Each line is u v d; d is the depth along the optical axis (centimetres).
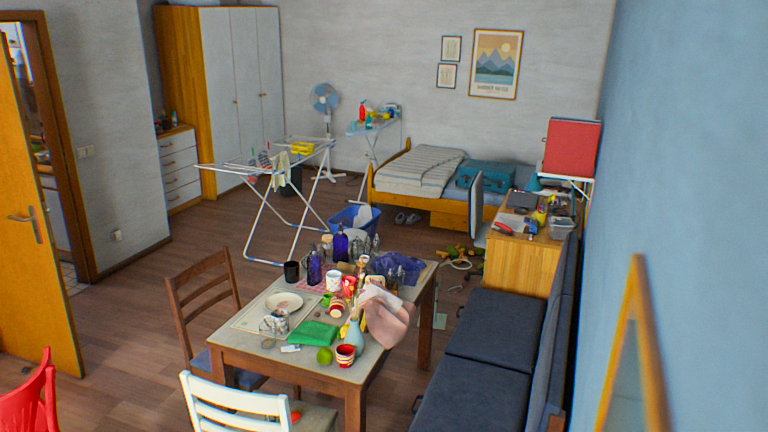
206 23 533.4
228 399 183.2
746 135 41.5
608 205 172.6
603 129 310.5
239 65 594.0
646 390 54.5
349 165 691.7
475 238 409.9
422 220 557.6
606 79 410.1
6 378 316.0
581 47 544.1
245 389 251.7
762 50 41.1
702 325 44.8
